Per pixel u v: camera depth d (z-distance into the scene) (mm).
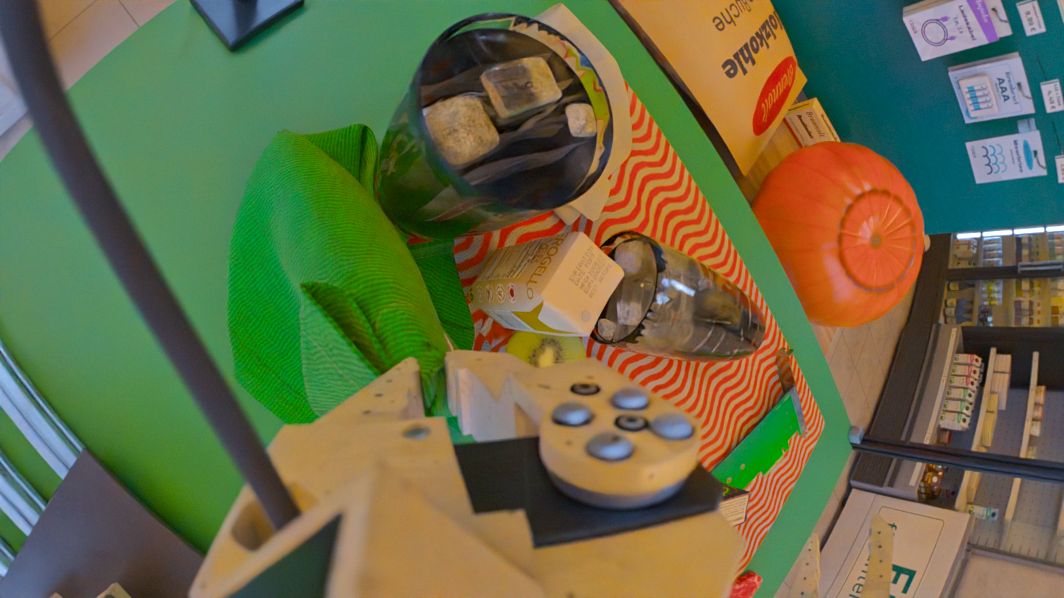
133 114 203
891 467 2033
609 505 55
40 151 172
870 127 659
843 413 539
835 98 673
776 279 455
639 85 373
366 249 169
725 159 630
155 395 214
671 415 61
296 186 201
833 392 521
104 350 199
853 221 449
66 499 161
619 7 501
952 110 506
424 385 117
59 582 150
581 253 221
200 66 221
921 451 452
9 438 160
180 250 223
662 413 64
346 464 58
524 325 258
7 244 163
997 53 379
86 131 188
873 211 442
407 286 157
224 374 235
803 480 493
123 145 201
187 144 222
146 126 208
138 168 208
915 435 2034
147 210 212
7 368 153
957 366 2163
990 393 1935
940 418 2060
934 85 505
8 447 159
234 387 237
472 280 304
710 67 499
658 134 379
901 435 2137
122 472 200
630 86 368
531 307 222
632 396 67
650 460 53
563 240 224
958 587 1597
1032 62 339
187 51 216
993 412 1840
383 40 275
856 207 446
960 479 2024
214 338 232
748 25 491
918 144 602
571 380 77
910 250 442
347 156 251
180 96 217
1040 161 372
